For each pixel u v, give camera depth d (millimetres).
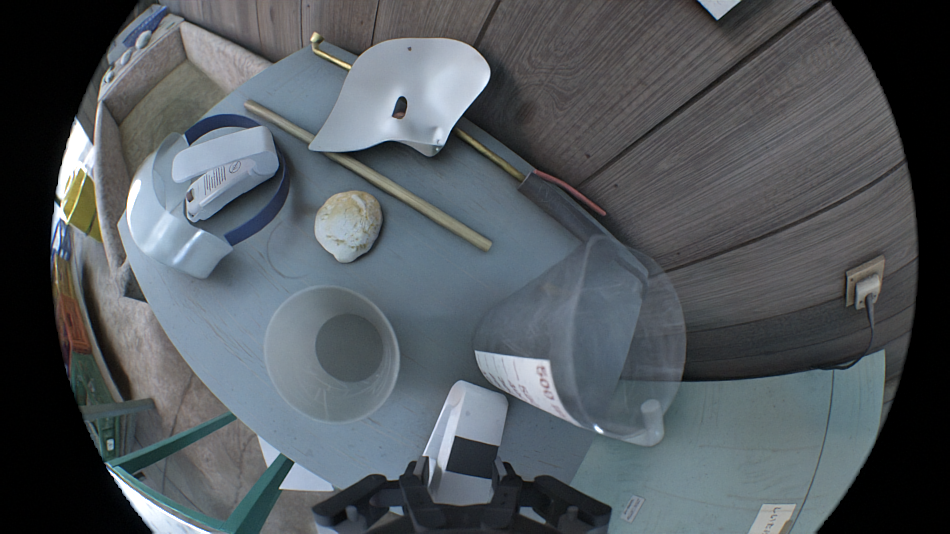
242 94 192
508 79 243
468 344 221
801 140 99
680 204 251
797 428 156
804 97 69
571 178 316
